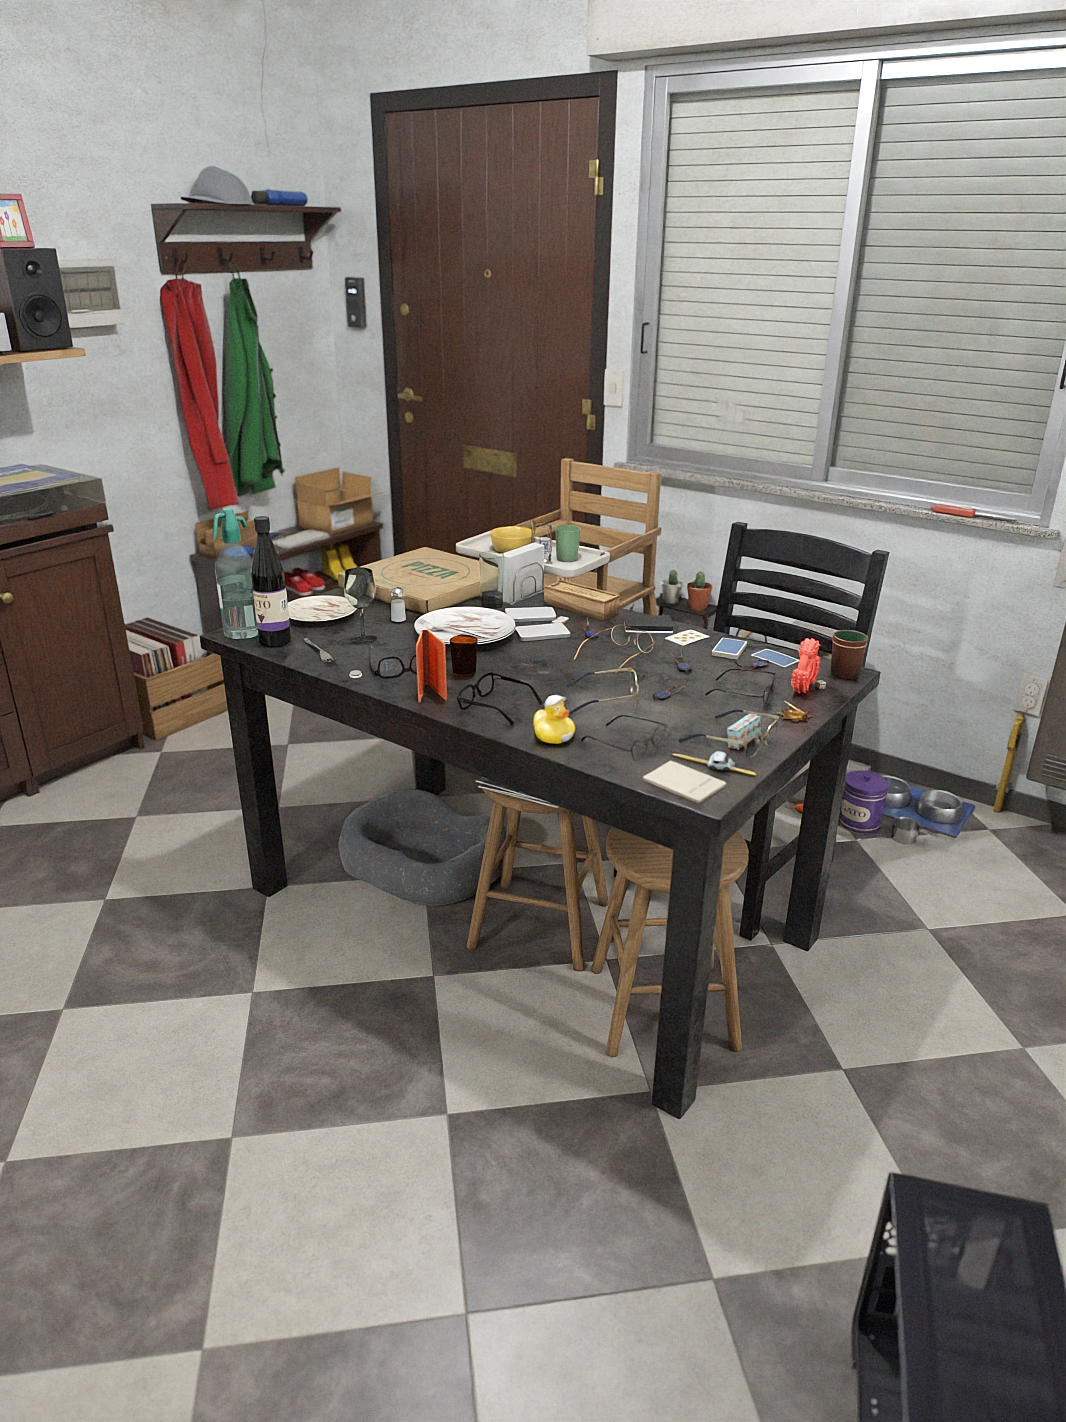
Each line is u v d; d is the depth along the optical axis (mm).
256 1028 2281
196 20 3339
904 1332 1267
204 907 2686
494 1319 1673
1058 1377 1216
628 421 3498
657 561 3625
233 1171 1933
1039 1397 1195
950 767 3239
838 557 2587
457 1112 2070
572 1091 2122
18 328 2815
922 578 3078
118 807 3145
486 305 3673
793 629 2705
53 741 3199
